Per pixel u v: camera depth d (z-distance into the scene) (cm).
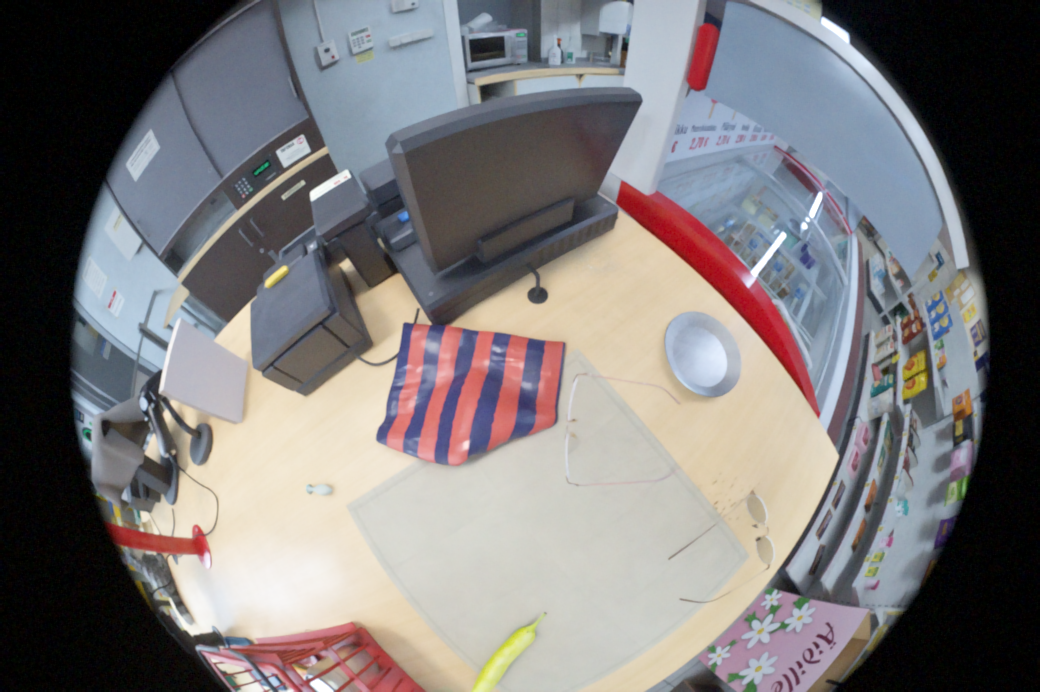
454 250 31.5
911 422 45.5
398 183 19.4
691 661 62.2
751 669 31.3
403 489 29.6
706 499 28.0
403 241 37.5
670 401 33.9
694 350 36.5
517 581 25.0
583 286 41.5
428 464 31.0
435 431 30.6
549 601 23.8
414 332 36.0
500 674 16.3
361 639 18.1
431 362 35.3
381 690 13.9
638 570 24.9
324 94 76.7
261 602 17.6
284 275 29.0
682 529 26.7
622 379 35.3
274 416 32.8
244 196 69.9
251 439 30.8
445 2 60.1
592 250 44.8
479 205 26.6
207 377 25.3
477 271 36.1
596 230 43.3
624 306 40.0
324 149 84.6
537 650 20.3
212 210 65.0
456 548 26.7
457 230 28.3
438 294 34.6
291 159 76.9
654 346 37.2
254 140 55.5
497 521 28.2
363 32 55.4
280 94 47.6
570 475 30.4
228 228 72.6
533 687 17.1
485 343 36.2
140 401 13.2
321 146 83.3
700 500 28.0
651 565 25.0
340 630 18.2
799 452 29.1
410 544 26.6
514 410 31.2
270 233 94.4
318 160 86.8
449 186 21.5
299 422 32.7
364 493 29.1
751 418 32.2
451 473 30.6
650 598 23.0
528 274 42.6
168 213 36.1
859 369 126.8
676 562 24.7
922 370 49.4
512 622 22.4
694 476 29.6
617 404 33.9
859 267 185.3
